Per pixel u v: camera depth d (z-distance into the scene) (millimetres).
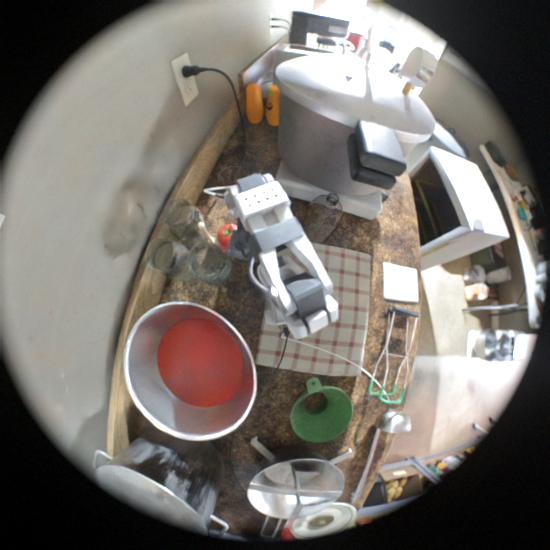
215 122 480
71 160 141
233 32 325
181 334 335
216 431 225
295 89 201
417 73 128
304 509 177
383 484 582
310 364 346
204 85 348
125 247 290
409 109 177
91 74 106
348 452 250
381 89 175
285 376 343
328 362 346
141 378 265
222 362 319
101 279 242
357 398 320
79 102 114
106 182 211
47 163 110
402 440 844
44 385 117
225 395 299
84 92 113
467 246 616
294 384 337
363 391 324
